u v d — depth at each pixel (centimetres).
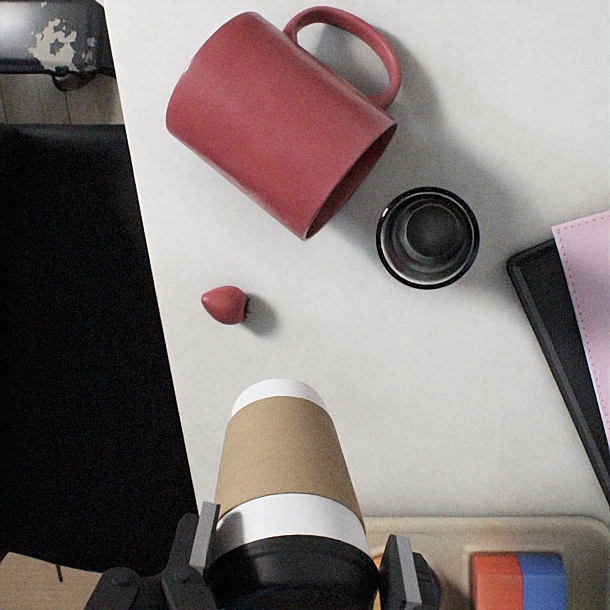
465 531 43.5
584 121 39.8
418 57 41.2
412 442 44.8
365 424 45.3
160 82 44.9
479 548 43.4
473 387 43.4
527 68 40.0
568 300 41.0
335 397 45.5
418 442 44.7
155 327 74.2
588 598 42.7
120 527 78.6
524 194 41.1
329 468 28.5
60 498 79.6
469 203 41.9
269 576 24.2
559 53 39.5
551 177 40.6
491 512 44.3
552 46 39.5
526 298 41.3
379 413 45.0
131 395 76.3
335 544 25.1
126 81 45.4
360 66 42.0
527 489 43.6
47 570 128.9
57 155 73.2
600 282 39.7
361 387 45.0
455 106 41.2
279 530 25.3
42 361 78.3
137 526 78.2
